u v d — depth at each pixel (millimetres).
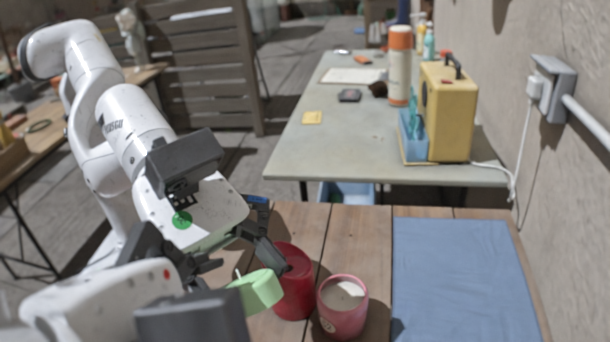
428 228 722
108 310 159
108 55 509
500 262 616
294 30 6429
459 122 833
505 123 952
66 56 491
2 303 117
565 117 580
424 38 1639
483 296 560
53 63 488
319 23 6832
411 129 997
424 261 648
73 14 8618
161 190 301
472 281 591
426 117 915
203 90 2735
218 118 2856
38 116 1734
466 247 662
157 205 337
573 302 518
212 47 2660
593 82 481
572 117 563
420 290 594
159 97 2283
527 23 743
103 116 391
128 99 395
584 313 475
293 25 6916
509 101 913
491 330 502
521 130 829
